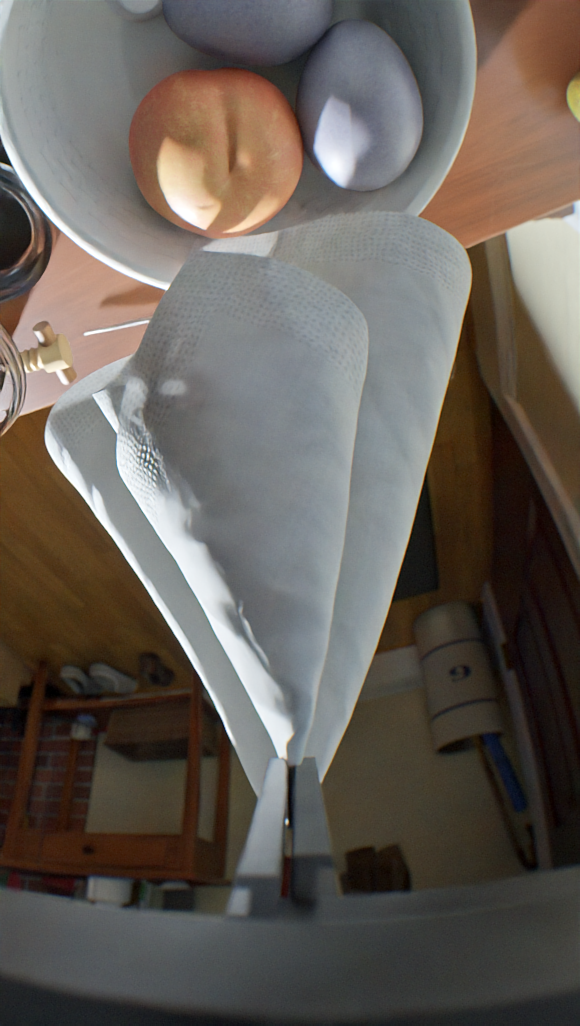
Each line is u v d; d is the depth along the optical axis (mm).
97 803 1912
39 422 1311
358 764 1490
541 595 871
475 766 1235
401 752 1428
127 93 290
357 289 179
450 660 1361
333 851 1317
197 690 1692
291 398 136
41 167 261
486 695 1225
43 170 262
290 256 216
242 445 138
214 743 1736
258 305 158
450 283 169
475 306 869
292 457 128
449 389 1031
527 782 970
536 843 836
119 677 2061
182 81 238
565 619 729
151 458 166
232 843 1526
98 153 307
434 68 200
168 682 2021
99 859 1410
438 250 172
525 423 778
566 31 202
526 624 1014
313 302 152
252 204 241
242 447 138
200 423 151
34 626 1956
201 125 227
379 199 244
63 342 370
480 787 1177
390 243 179
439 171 211
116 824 1803
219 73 237
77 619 1868
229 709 131
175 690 2108
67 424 234
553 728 815
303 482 124
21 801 1701
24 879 1763
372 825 1308
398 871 1072
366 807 1365
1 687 1992
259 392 142
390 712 1553
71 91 292
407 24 208
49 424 245
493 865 975
